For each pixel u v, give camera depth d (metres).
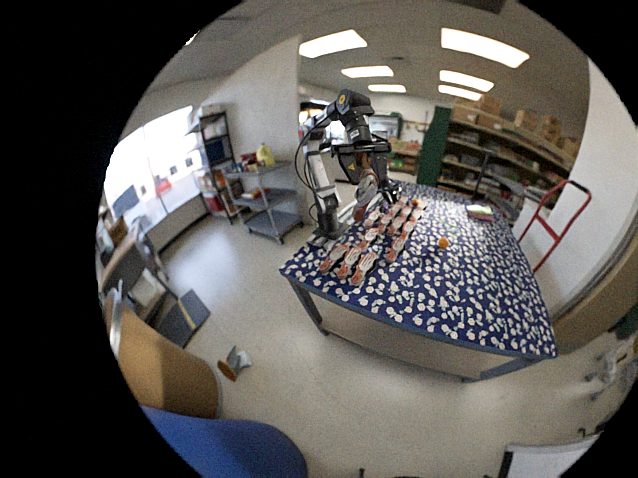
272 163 1.325
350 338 0.809
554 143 1.599
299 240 1.755
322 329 0.902
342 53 1.573
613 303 0.311
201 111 0.757
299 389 0.711
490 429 0.515
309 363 0.847
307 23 0.576
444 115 1.811
